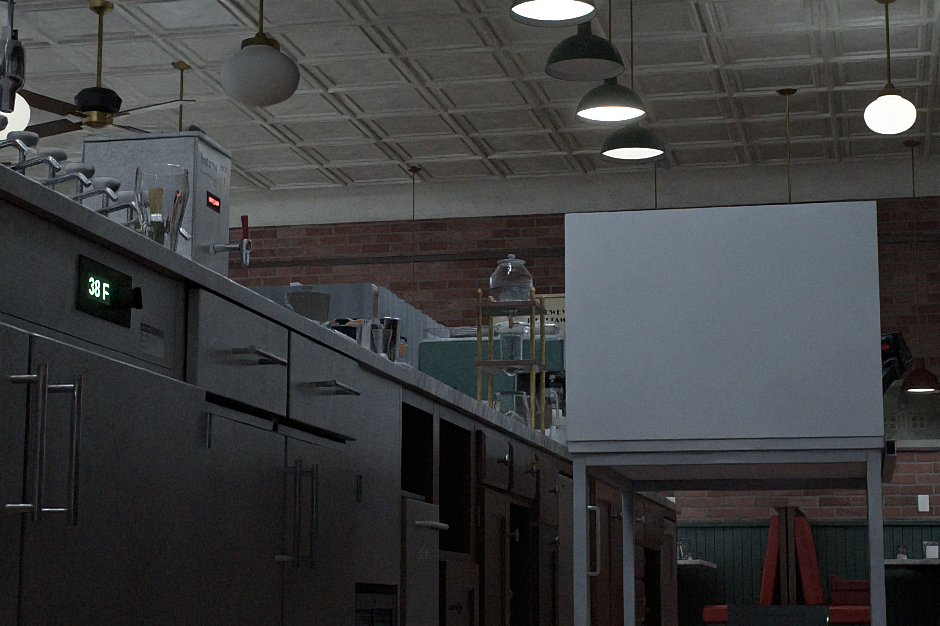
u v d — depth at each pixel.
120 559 2.289
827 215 4.816
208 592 2.649
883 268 13.189
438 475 4.210
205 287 2.684
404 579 3.841
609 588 6.639
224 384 2.735
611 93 8.512
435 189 13.904
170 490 2.455
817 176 13.328
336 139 12.598
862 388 4.728
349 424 3.367
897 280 13.155
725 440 4.784
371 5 9.850
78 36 10.375
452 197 13.924
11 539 2.007
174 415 2.477
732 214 4.867
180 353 2.627
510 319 5.660
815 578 11.989
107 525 2.254
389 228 14.052
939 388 12.309
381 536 3.637
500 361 5.556
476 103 11.736
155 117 12.061
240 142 12.727
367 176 13.684
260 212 14.268
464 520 4.522
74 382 2.095
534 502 5.311
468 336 6.715
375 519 3.599
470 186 13.837
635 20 10.079
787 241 4.826
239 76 7.794
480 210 13.898
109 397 2.272
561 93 11.490
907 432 12.960
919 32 10.281
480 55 10.717
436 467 4.194
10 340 2.019
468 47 10.536
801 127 12.292
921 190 13.203
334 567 3.254
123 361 2.429
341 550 3.299
